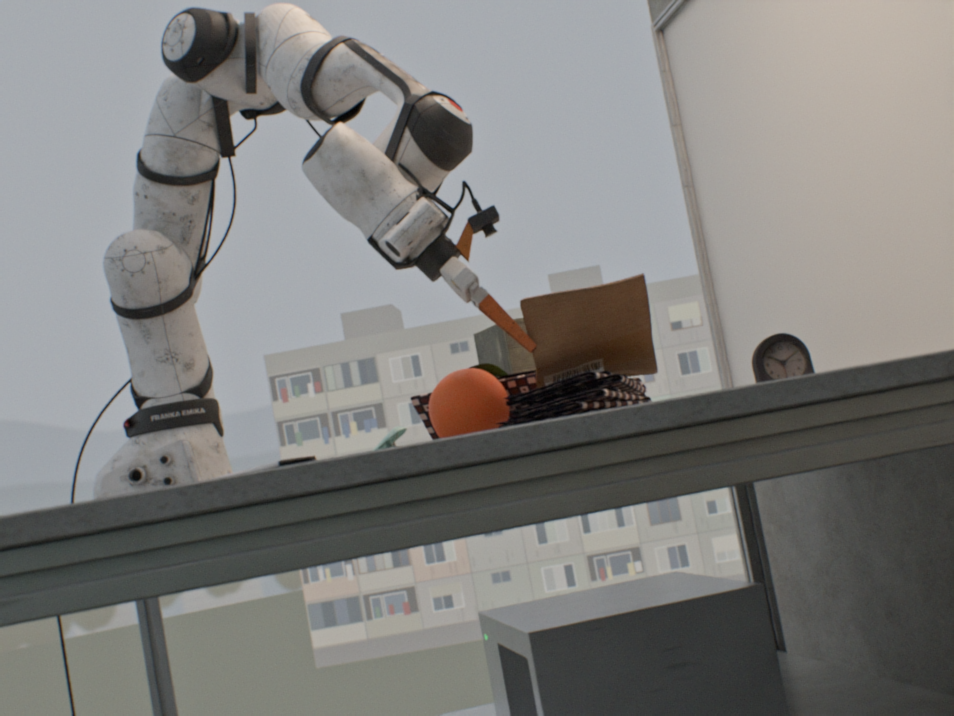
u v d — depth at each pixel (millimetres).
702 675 2027
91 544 745
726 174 2650
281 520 767
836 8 2116
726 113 2601
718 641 2038
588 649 1997
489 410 1525
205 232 1869
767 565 2730
